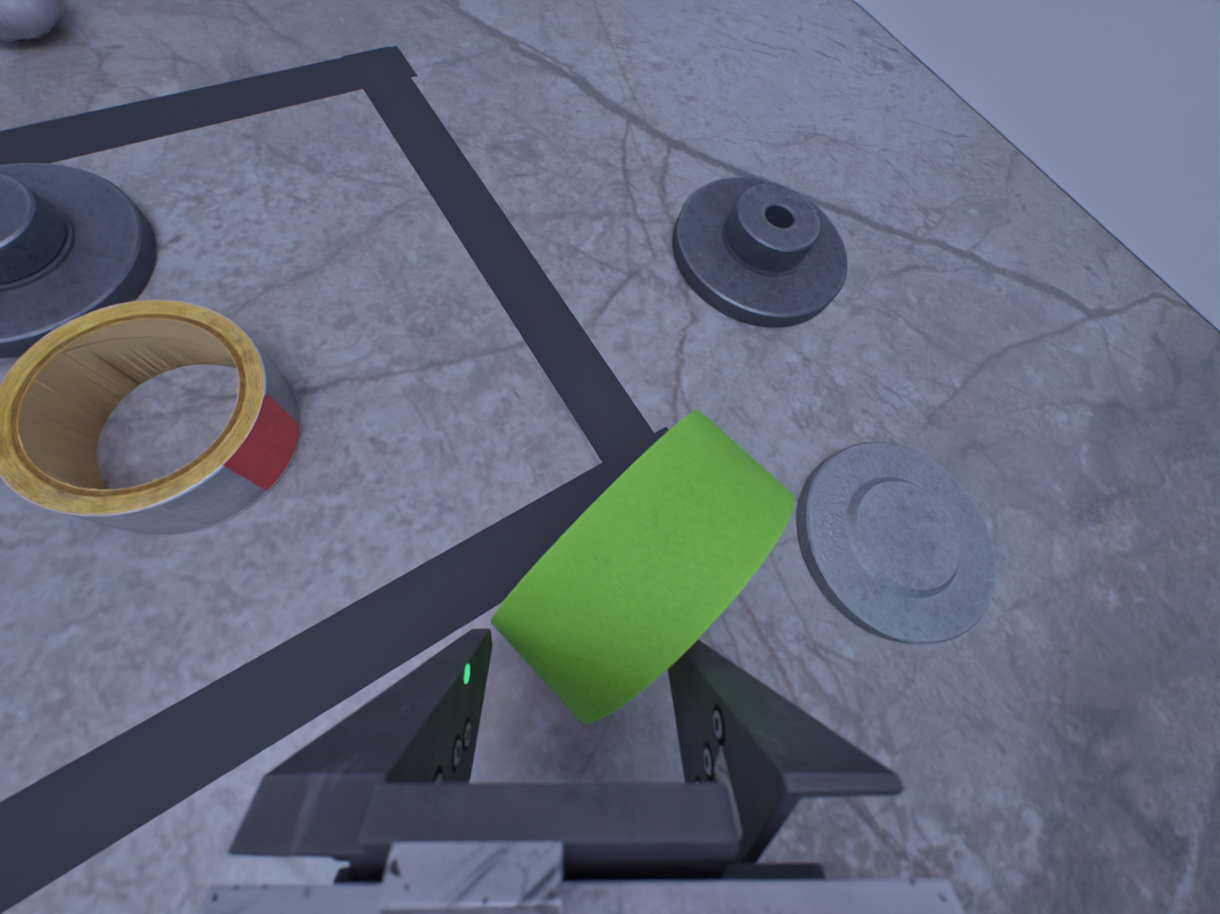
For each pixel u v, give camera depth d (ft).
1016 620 0.906
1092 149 1.314
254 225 0.992
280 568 0.770
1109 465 1.066
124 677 0.692
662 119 1.278
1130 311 1.255
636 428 0.942
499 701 0.744
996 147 1.433
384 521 0.817
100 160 0.998
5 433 0.660
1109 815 0.804
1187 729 0.875
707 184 1.146
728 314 1.062
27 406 0.687
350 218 1.030
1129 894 0.766
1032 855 0.767
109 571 0.737
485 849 0.212
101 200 0.912
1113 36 1.197
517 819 0.222
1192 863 0.795
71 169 0.927
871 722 0.806
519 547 0.831
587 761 0.732
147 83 1.088
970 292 1.201
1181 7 1.097
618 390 0.967
